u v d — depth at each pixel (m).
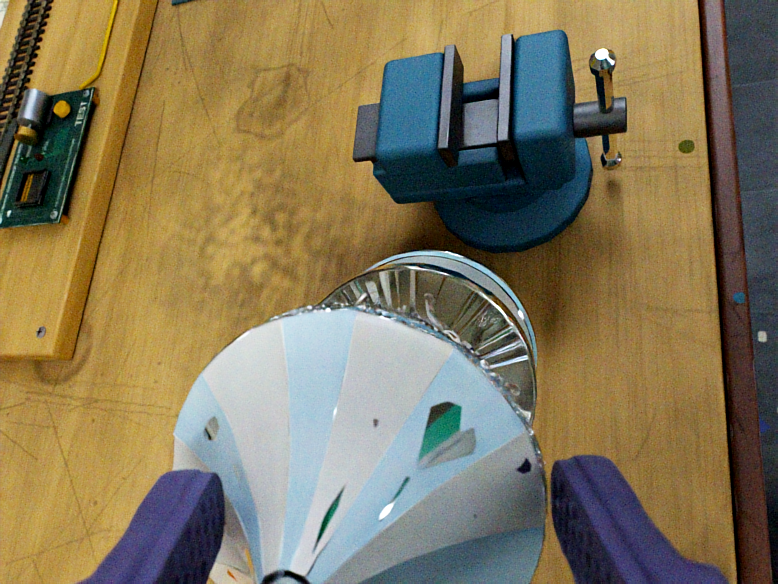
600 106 0.260
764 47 1.186
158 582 0.092
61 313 0.398
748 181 1.122
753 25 1.207
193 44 0.458
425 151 0.264
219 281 0.382
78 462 0.379
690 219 0.292
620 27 0.335
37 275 0.416
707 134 0.307
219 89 0.433
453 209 0.325
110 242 0.427
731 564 0.246
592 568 0.099
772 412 1.001
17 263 0.427
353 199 0.364
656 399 0.273
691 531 0.254
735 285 0.275
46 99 0.442
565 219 0.305
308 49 0.414
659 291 0.287
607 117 0.264
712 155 0.297
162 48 0.469
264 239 0.379
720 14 0.316
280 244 0.374
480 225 0.317
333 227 0.363
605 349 0.288
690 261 0.286
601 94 0.252
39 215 0.419
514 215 0.309
